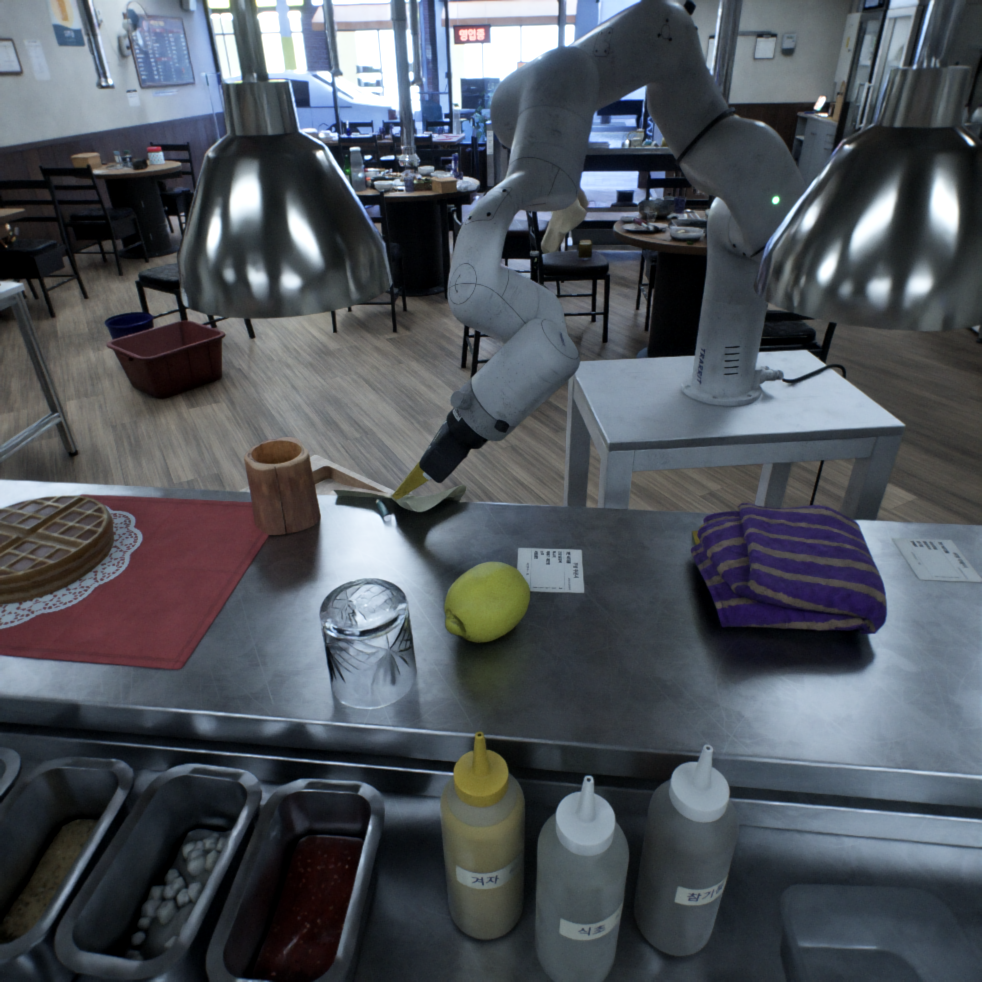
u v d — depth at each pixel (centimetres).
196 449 324.4
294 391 378.9
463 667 68.8
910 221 41.5
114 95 717.0
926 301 42.0
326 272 47.5
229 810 66.5
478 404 77.2
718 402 110.6
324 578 81.0
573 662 69.1
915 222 41.5
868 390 364.9
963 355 403.3
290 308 47.4
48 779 66.0
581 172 79.5
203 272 47.2
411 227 504.7
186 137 850.5
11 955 52.0
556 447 318.9
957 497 277.0
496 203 74.0
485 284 72.7
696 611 75.0
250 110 45.8
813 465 300.5
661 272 372.0
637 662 68.9
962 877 65.5
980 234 41.7
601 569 81.4
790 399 112.4
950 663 67.9
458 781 53.9
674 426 105.1
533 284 77.7
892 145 41.9
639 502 278.6
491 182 911.1
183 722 65.7
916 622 72.9
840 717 62.7
